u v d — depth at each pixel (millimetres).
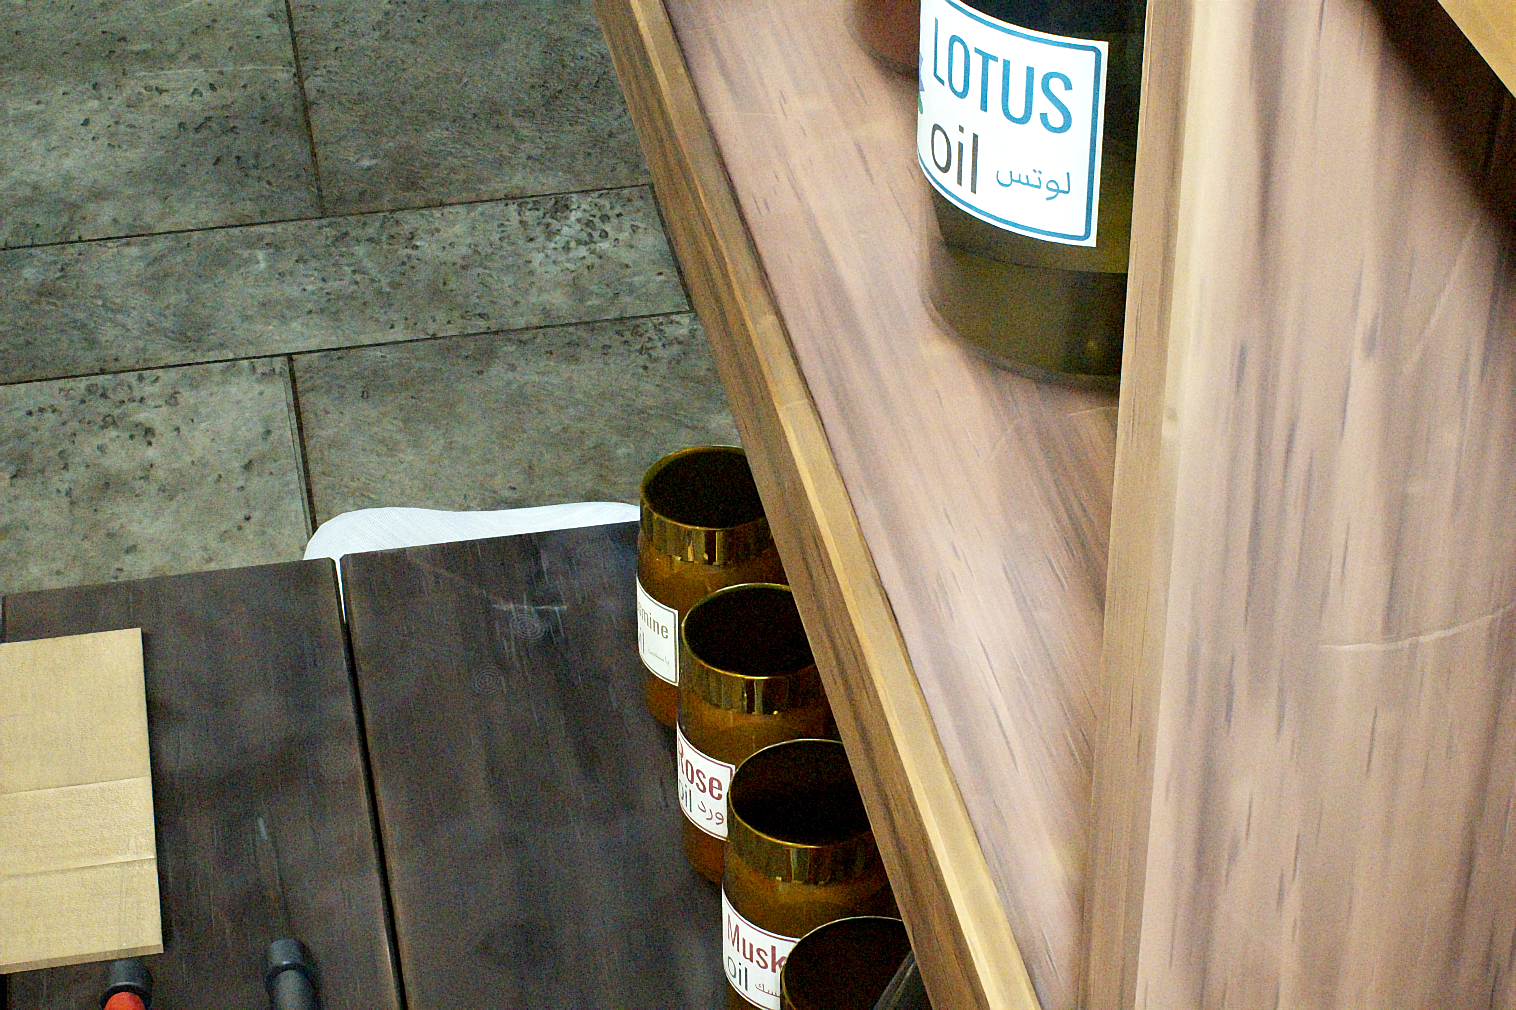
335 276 3134
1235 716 448
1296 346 415
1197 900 466
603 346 3032
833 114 808
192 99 3421
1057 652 634
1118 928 472
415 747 1210
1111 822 469
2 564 2761
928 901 588
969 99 678
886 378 712
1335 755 455
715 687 1097
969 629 640
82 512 2822
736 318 729
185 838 1169
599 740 1212
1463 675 451
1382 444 426
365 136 3355
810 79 822
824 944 984
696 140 781
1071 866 584
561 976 1111
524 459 2884
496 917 1135
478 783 1193
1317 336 414
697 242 775
